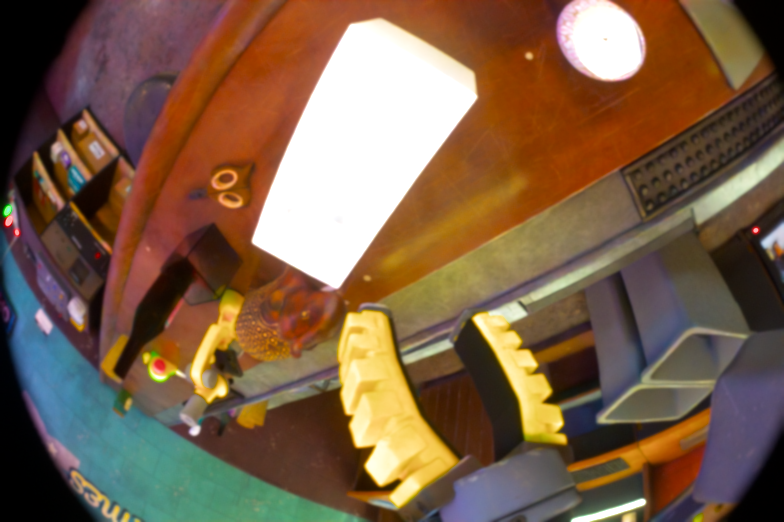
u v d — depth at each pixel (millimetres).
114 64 1223
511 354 146
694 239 1168
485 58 283
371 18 270
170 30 1142
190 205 437
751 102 225
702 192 330
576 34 223
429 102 313
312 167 373
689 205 340
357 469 2372
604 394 1114
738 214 1328
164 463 1431
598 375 2174
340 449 2503
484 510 78
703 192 328
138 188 399
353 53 256
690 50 218
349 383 121
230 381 503
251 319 389
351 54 257
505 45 272
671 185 340
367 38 207
